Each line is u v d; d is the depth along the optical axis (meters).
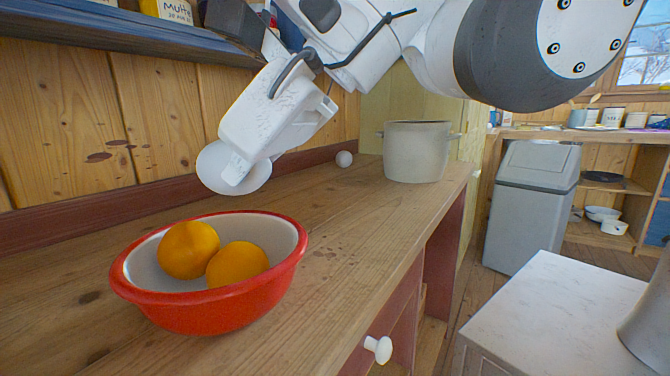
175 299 0.214
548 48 0.157
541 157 1.608
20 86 0.427
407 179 0.801
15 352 0.259
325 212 0.590
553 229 1.549
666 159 1.807
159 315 0.236
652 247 1.942
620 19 0.154
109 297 0.333
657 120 2.048
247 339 0.267
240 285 0.227
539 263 0.588
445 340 1.311
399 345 0.691
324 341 0.263
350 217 0.560
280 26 0.782
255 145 0.191
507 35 0.163
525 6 0.155
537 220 1.596
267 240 0.391
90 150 0.508
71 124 0.481
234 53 0.542
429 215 0.563
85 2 0.353
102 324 0.291
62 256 0.430
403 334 0.675
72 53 0.469
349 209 0.605
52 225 0.465
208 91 0.681
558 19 0.151
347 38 0.216
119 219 0.544
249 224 0.394
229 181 0.257
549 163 1.567
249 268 0.291
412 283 0.556
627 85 2.171
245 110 0.187
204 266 0.313
